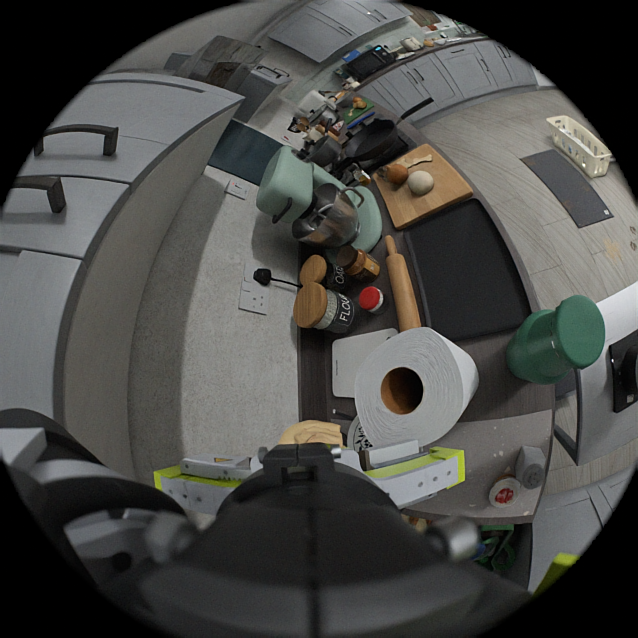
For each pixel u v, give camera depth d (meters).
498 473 0.207
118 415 0.181
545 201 0.496
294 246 0.681
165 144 0.110
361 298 0.481
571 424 0.360
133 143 0.076
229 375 0.433
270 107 0.876
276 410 0.495
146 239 0.219
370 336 0.496
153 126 0.089
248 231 0.554
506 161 0.653
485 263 0.303
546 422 0.164
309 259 0.548
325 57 0.535
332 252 0.636
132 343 0.288
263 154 0.671
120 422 0.186
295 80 0.940
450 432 0.314
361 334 0.521
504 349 0.265
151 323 0.326
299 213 0.436
